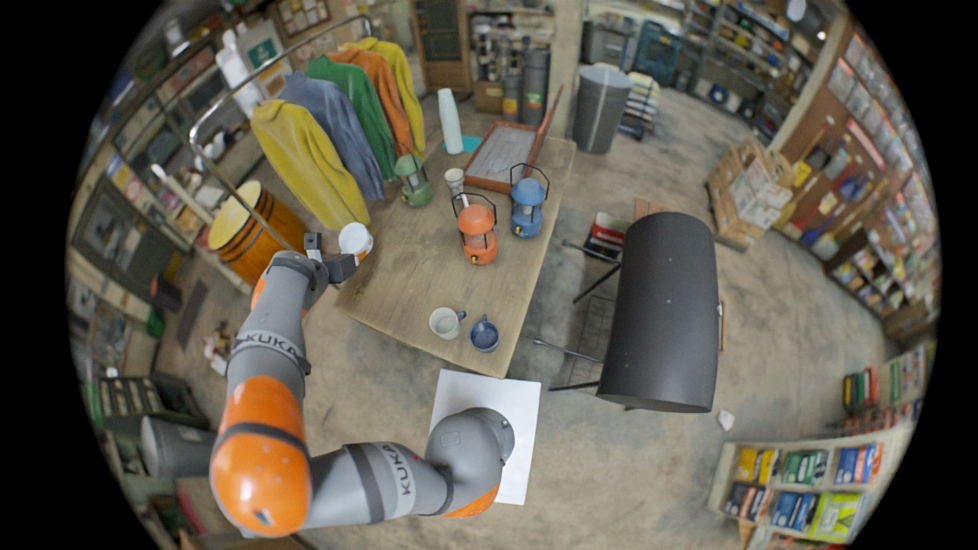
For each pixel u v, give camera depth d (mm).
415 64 3845
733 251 1857
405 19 3829
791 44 1251
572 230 1952
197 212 1049
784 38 1266
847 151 738
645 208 1079
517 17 3118
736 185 1604
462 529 1067
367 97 779
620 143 2475
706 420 1277
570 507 1121
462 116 2728
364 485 244
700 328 617
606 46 3029
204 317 1647
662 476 1149
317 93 644
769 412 1201
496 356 802
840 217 1223
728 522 856
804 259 1808
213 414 1216
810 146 1013
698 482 1081
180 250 1928
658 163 2345
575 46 1492
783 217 1717
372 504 237
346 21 629
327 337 1608
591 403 1409
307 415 1348
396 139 1139
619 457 1244
